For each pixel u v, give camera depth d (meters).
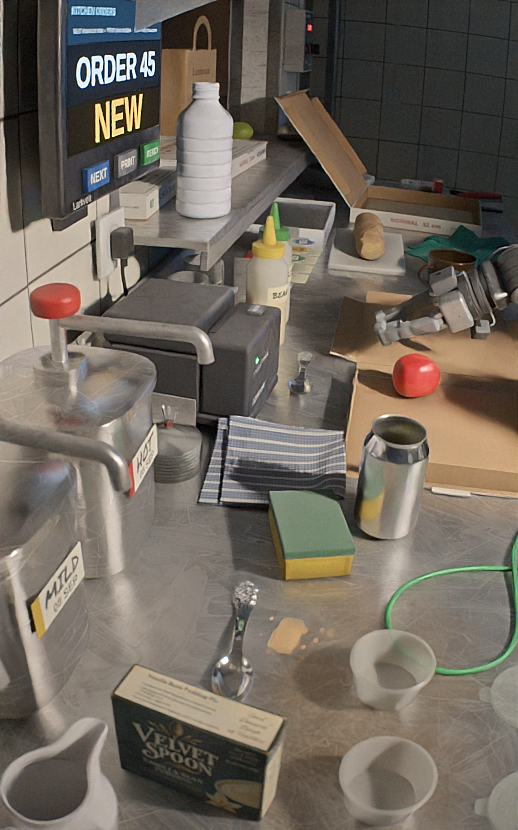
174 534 0.723
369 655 0.587
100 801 0.359
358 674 0.568
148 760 0.453
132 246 1.003
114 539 0.640
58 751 0.382
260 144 1.611
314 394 0.993
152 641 0.595
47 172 0.693
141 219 1.134
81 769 0.397
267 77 2.004
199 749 0.423
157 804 0.452
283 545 0.660
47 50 0.631
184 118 1.078
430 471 0.801
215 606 0.636
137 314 0.867
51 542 0.483
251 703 0.540
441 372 1.062
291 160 1.676
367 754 0.496
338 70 3.289
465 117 3.254
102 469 0.599
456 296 0.942
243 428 0.863
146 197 1.116
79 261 0.939
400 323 0.996
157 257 1.240
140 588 0.652
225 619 0.622
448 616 0.627
